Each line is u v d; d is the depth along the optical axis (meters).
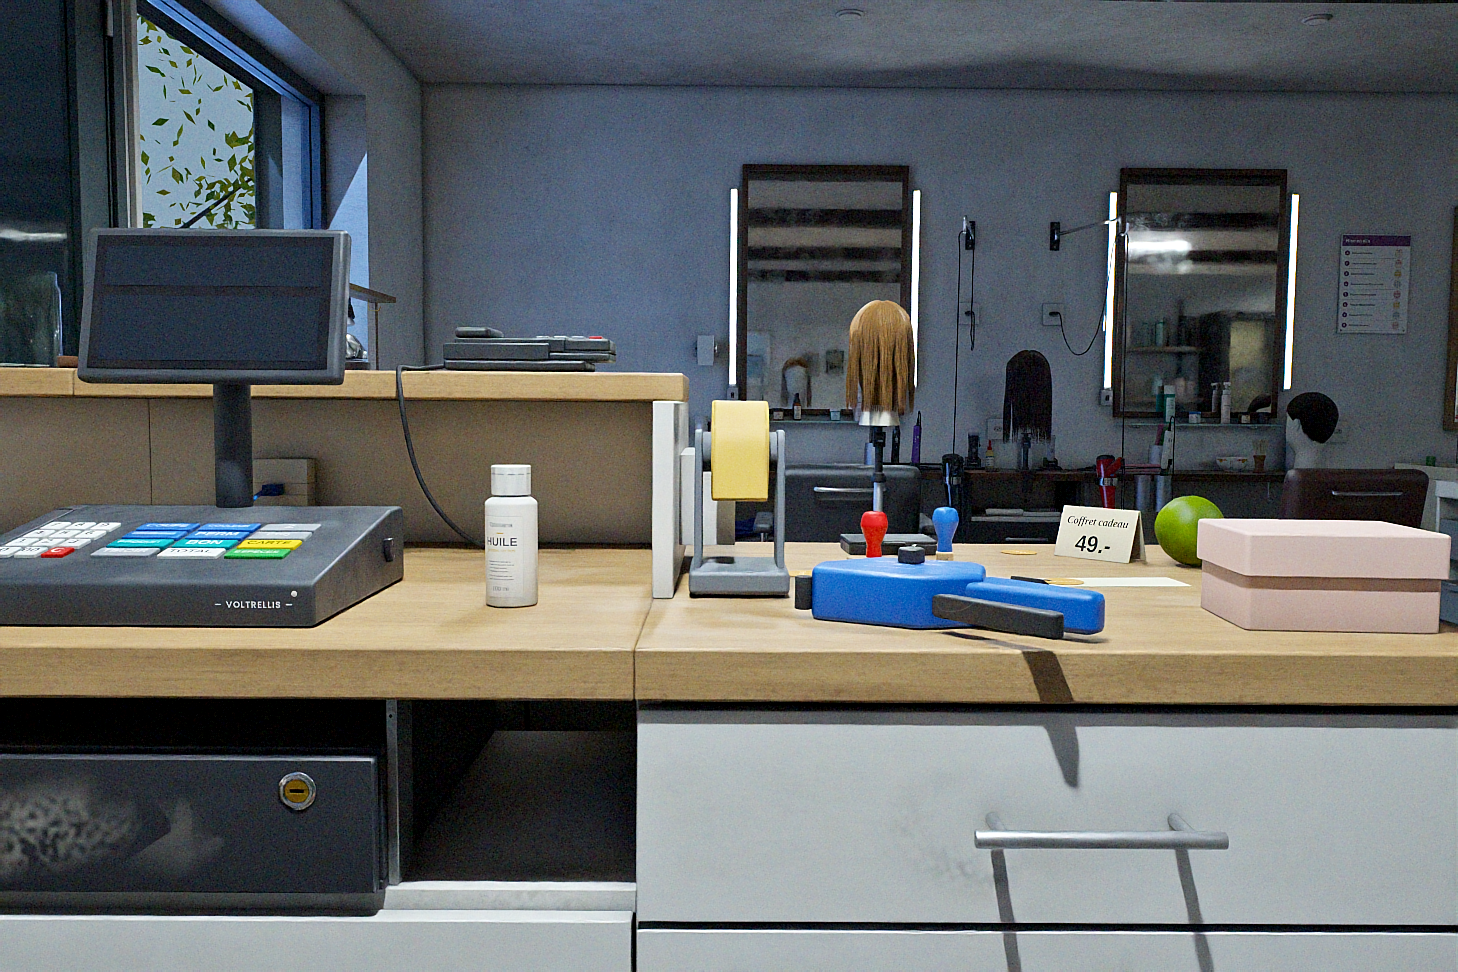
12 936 0.814
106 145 2.397
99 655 0.794
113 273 1.018
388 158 4.388
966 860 0.814
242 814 0.808
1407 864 0.816
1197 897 0.817
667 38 4.234
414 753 0.907
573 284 4.922
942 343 4.950
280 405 1.370
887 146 4.888
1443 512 3.399
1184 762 0.810
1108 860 0.815
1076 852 0.814
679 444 1.115
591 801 1.019
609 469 1.378
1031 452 4.926
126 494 1.376
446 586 1.055
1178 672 0.800
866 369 3.017
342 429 1.372
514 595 0.944
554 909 0.835
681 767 0.808
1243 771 0.811
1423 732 0.809
